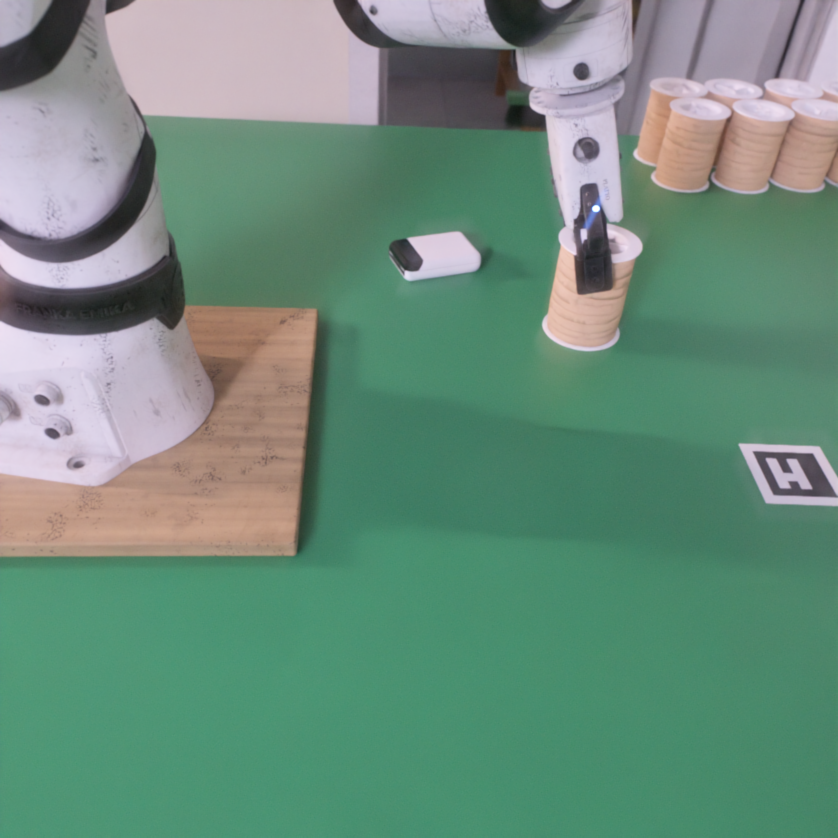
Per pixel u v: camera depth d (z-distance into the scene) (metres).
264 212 0.956
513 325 0.802
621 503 0.620
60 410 0.573
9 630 0.504
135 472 0.595
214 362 0.703
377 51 1.485
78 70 0.426
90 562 0.547
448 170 1.082
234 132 1.137
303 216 0.955
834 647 0.531
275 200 0.982
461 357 0.755
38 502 0.567
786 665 0.518
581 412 0.702
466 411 0.694
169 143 1.093
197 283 0.827
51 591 0.528
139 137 0.501
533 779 0.451
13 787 0.432
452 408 0.696
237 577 0.545
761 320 0.836
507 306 0.828
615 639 0.525
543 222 0.980
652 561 0.577
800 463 0.668
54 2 0.383
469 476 0.633
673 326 0.817
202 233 0.908
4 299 0.536
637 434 0.684
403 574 0.555
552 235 0.955
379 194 1.013
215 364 0.701
